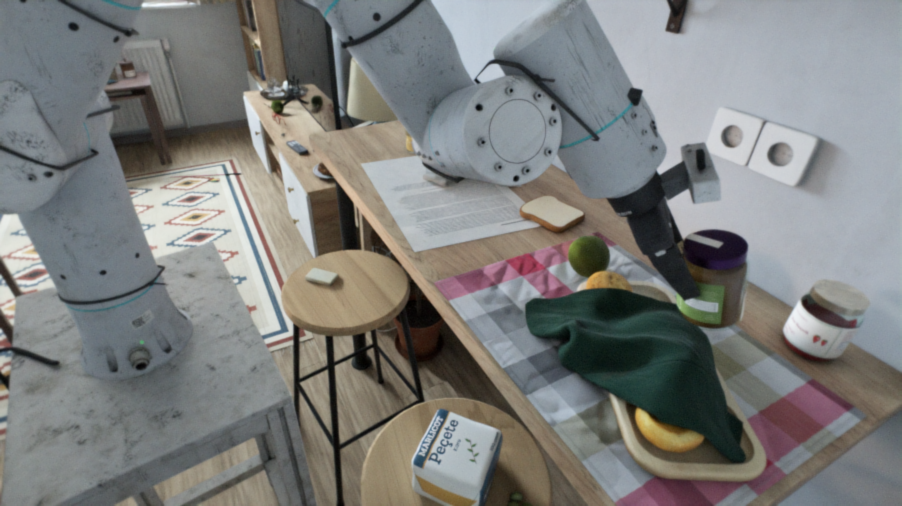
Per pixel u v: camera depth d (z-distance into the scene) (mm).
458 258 902
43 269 2328
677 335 659
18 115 460
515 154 442
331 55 2025
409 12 480
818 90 700
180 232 2620
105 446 626
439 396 1760
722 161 854
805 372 688
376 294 1226
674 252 519
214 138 3735
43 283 2241
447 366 1879
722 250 544
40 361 742
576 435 595
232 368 738
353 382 1806
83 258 620
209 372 730
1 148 466
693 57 854
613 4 975
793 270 793
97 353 706
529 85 435
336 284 1256
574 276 862
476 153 434
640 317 709
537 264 890
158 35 3384
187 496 1303
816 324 675
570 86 448
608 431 601
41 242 602
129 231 655
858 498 791
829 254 740
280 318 2077
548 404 633
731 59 797
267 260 2423
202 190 3021
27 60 444
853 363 704
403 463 848
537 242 952
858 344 735
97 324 677
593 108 456
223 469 1514
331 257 1355
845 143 686
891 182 651
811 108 713
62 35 442
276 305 2146
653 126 490
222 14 3499
